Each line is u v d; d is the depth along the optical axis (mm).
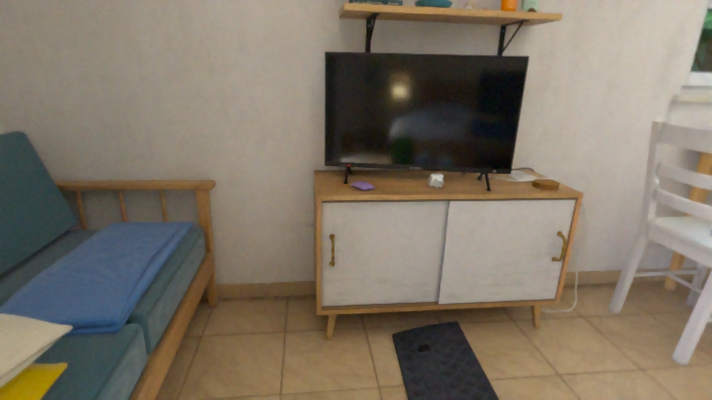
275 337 1591
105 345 911
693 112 1836
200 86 1554
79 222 1667
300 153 1683
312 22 1528
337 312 1512
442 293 1549
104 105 1535
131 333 959
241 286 1839
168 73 1526
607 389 1369
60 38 1447
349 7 1335
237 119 1609
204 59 1525
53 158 1575
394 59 1426
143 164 1622
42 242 1338
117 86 1519
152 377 1014
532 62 1676
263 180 1701
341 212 1412
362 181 1472
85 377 816
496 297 1585
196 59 1522
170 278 1224
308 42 1549
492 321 1737
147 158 1617
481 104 1446
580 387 1375
